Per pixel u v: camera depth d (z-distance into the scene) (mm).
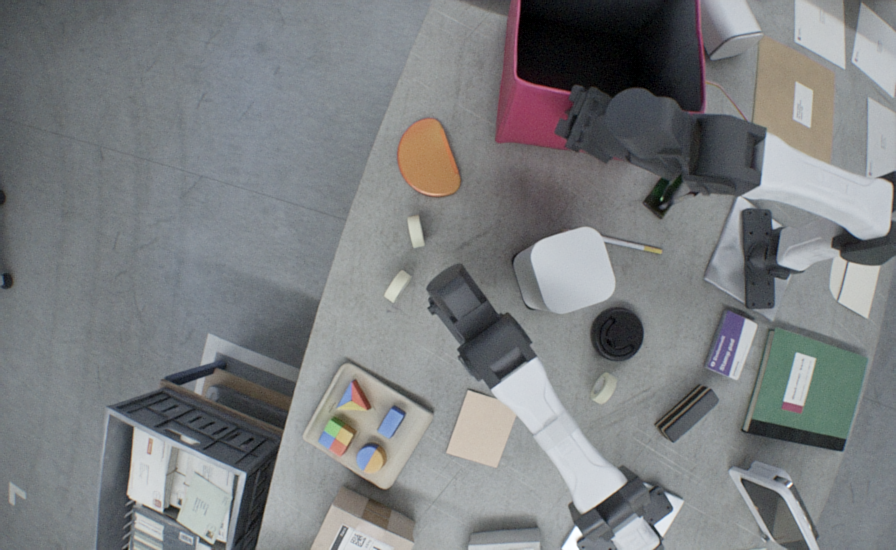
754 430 857
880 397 1689
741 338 862
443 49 866
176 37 1620
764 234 859
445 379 869
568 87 860
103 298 1621
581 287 660
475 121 868
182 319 1629
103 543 990
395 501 868
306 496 865
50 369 1615
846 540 1691
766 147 431
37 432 1614
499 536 850
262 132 1632
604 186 873
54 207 1612
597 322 855
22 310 1611
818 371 860
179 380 1298
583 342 874
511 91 633
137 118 1619
